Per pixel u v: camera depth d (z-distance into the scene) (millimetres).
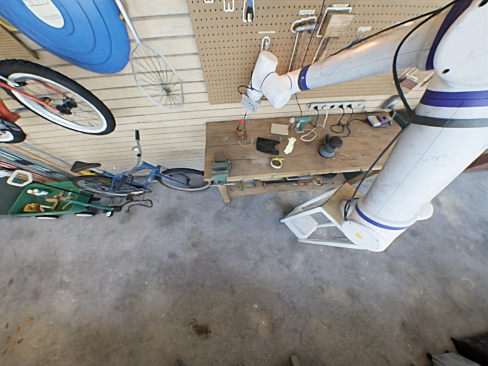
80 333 1151
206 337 1135
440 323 1128
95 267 1390
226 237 1508
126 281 1331
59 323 1182
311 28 576
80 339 1132
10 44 562
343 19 550
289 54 700
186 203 1703
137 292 1288
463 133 220
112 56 630
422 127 259
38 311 1221
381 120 1008
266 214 1619
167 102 920
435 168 271
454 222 1523
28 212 1458
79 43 558
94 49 585
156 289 1298
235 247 1460
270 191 1504
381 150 937
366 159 904
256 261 1394
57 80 517
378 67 359
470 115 204
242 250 1445
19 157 1240
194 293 1279
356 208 501
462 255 1364
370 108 1111
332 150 860
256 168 886
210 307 1229
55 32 516
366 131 1026
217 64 717
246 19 542
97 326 1173
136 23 569
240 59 705
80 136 1133
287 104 1021
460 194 1682
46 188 1595
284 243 1468
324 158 913
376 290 1256
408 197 337
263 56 540
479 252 1371
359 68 390
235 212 1638
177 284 1314
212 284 1310
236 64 725
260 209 1649
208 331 1152
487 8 149
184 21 577
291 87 594
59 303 1250
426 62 285
